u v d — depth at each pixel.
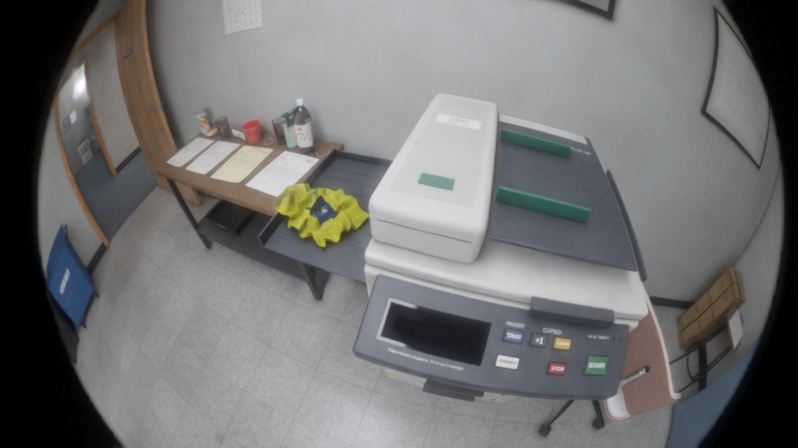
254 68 1.130
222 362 1.105
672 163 0.811
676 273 1.154
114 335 0.928
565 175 0.581
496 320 0.451
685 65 0.536
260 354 1.189
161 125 1.408
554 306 0.416
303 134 1.130
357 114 1.174
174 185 1.256
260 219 1.603
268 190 1.020
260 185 1.041
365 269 0.514
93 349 0.697
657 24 0.507
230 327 1.269
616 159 0.926
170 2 0.863
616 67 0.701
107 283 1.206
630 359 0.563
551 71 0.814
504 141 0.672
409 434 0.970
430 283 0.492
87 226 1.158
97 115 1.642
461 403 1.086
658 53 0.579
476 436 0.955
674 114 0.686
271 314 1.372
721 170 0.671
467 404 1.081
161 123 1.393
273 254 1.418
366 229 0.792
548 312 0.410
